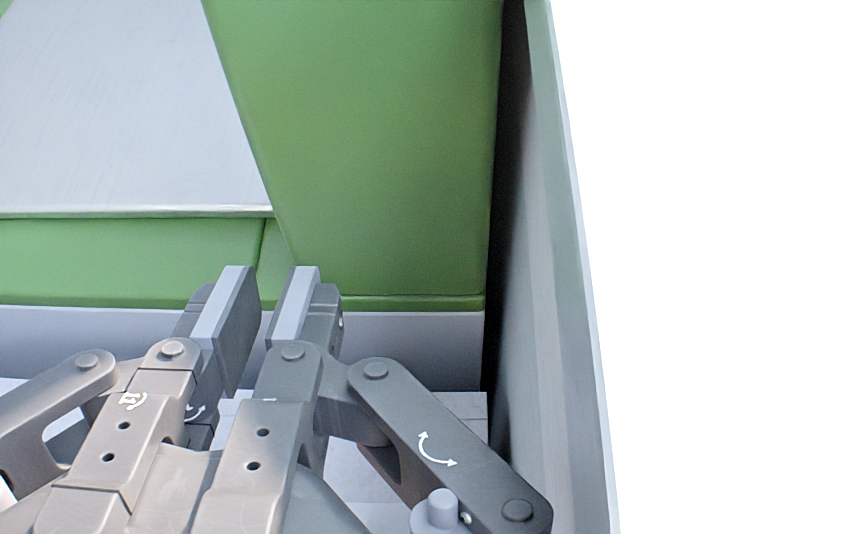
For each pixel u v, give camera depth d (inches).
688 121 4.92
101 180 17.43
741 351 3.82
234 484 4.57
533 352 10.83
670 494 3.32
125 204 16.97
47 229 17.17
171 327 17.46
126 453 4.74
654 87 5.13
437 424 5.46
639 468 3.40
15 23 21.74
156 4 22.22
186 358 6.06
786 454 3.44
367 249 14.36
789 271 4.15
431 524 4.88
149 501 4.62
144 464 4.78
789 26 5.69
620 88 5.11
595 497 3.60
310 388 5.79
